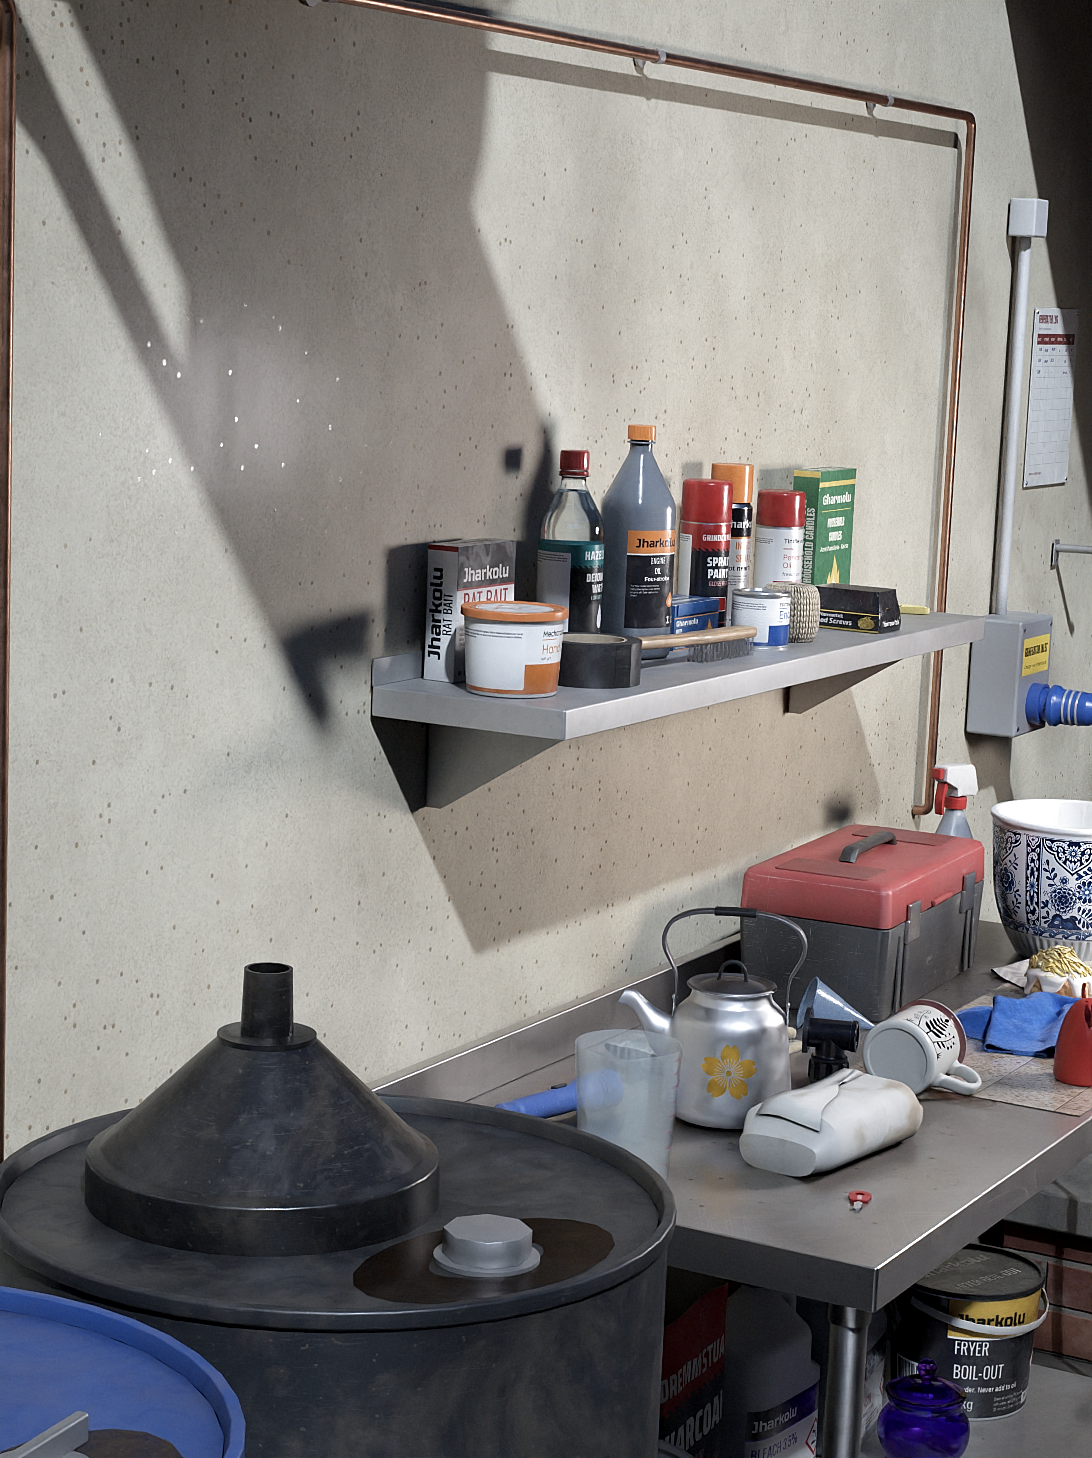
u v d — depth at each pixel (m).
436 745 3.155
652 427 3.329
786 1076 3.139
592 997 3.445
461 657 3.102
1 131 2.403
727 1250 2.782
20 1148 2.478
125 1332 2.078
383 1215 2.306
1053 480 4.842
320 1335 2.126
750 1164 3.004
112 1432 1.911
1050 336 4.749
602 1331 2.243
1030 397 4.700
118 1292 2.155
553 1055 3.364
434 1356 2.146
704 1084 3.105
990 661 4.576
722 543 3.565
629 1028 3.531
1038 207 4.507
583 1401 2.236
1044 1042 3.506
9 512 2.457
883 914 3.586
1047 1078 3.384
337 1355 2.129
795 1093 3.035
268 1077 2.335
